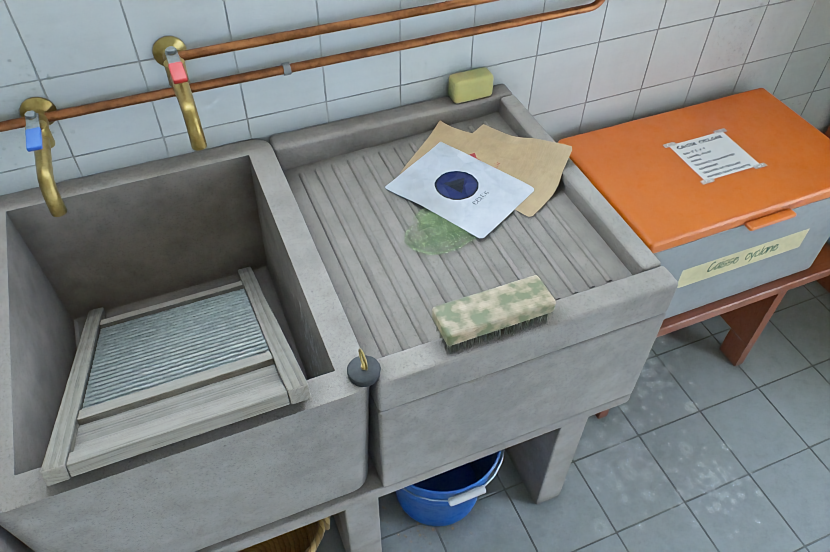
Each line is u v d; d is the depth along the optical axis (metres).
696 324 2.124
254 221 1.384
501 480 1.777
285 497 1.087
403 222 1.227
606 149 1.561
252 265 1.459
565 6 1.379
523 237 1.202
